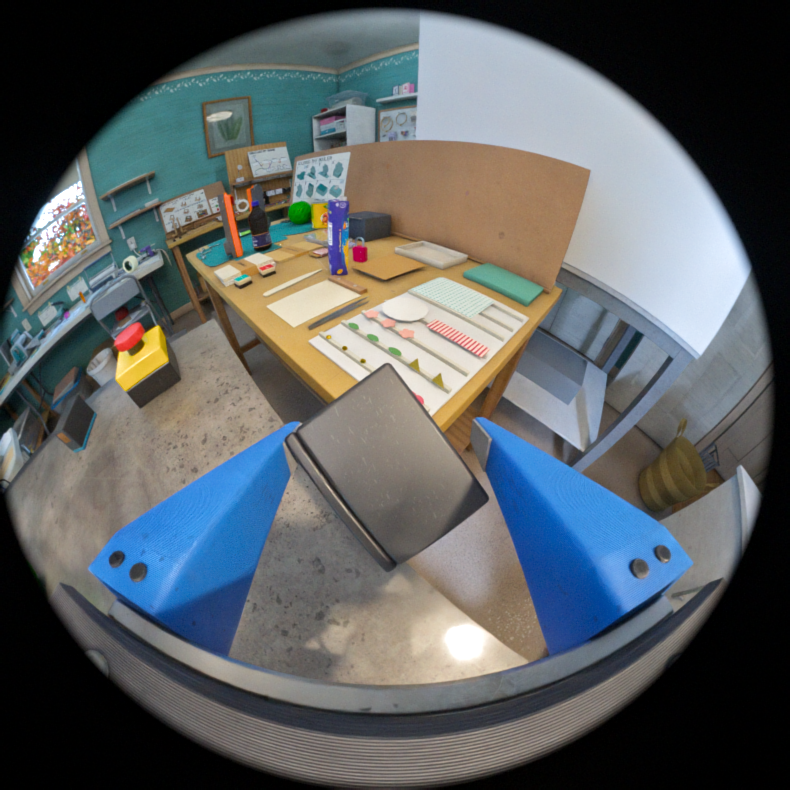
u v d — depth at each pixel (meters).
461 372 0.306
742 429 0.585
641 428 1.166
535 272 0.503
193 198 1.349
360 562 0.144
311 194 0.886
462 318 0.386
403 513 0.079
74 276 0.880
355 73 1.118
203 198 1.407
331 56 0.830
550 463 0.061
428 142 0.487
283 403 1.297
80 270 0.906
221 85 0.717
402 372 0.307
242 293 0.468
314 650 0.103
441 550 0.854
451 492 0.079
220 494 0.052
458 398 0.288
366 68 1.032
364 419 0.082
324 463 0.081
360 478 0.080
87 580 0.085
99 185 0.636
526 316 0.420
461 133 0.449
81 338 1.187
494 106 0.331
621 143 0.200
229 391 0.235
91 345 1.307
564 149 0.315
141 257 1.302
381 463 0.081
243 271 0.514
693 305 0.284
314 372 0.311
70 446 0.154
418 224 0.657
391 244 0.656
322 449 0.081
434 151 0.495
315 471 0.081
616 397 1.246
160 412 0.215
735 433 0.652
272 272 0.518
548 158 0.329
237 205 1.550
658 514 0.800
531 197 0.414
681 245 0.240
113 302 0.936
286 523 0.158
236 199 1.577
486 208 0.504
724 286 0.182
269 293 0.450
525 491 0.057
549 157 0.326
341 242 0.440
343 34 0.510
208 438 0.199
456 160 0.476
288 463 0.088
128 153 0.651
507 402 1.324
